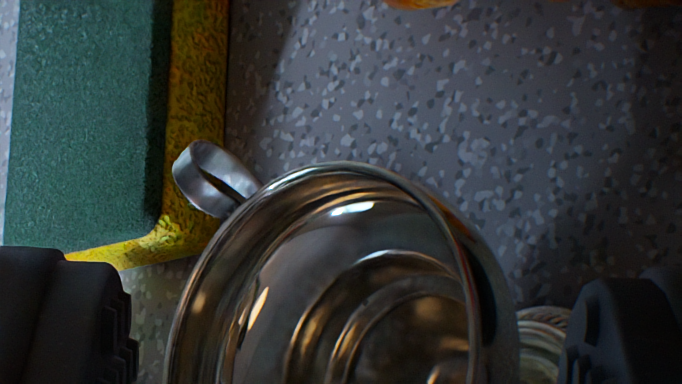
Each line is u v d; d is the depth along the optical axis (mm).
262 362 425
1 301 102
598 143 447
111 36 544
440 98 487
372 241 408
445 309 415
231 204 412
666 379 96
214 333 425
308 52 527
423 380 429
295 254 421
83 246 539
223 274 420
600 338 106
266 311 425
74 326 101
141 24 535
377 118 502
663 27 439
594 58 453
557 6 464
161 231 525
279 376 422
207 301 421
